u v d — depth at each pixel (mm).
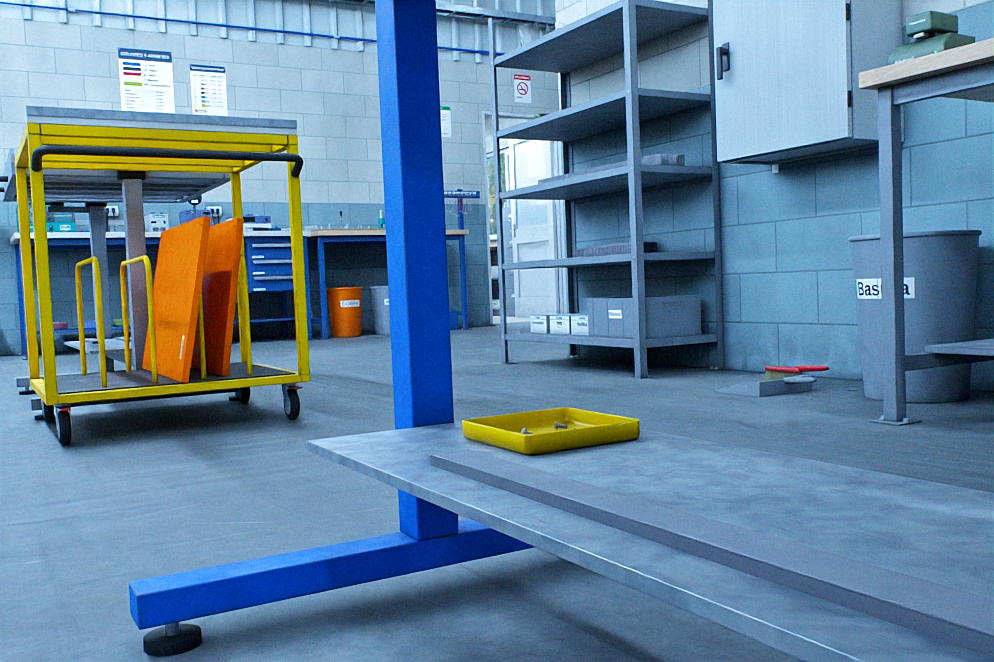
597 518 679
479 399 3231
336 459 1017
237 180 3425
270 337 8216
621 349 4524
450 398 1201
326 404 3267
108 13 7442
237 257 2862
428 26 1172
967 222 2930
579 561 615
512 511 722
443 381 1196
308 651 1030
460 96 9099
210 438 2597
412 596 1199
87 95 7423
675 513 651
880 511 677
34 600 1245
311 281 8391
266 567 1098
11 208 7174
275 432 2659
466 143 9146
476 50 9121
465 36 9109
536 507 731
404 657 1002
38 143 2477
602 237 4601
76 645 1076
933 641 438
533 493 755
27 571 1381
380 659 999
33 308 3098
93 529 1618
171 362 2851
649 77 4217
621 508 672
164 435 2689
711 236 3933
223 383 2738
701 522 625
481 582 1244
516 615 1115
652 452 942
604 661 970
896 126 2344
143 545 1500
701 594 516
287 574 1099
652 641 1018
